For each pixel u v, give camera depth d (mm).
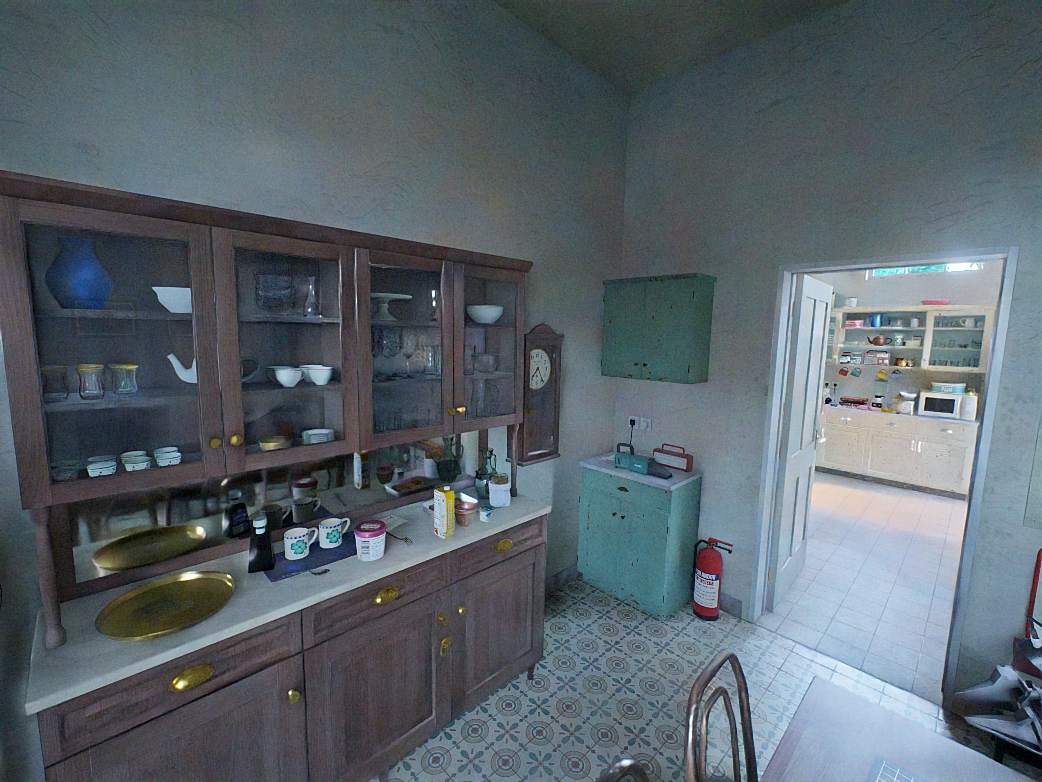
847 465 5641
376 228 1964
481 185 2329
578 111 2782
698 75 2772
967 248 1993
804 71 2379
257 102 1612
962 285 5167
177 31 1442
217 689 1272
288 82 1673
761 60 2519
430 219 2143
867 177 2223
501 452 2619
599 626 2719
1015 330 1908
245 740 1331
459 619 1864
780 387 2673
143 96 1402
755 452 2692
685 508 2792
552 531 3019
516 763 1846
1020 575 1949
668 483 2666
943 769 1050
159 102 1429
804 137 2400
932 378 5407
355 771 1597
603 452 3341
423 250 1768
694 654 2495
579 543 3154
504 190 2438
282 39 1646
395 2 1922
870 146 2207
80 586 1380
